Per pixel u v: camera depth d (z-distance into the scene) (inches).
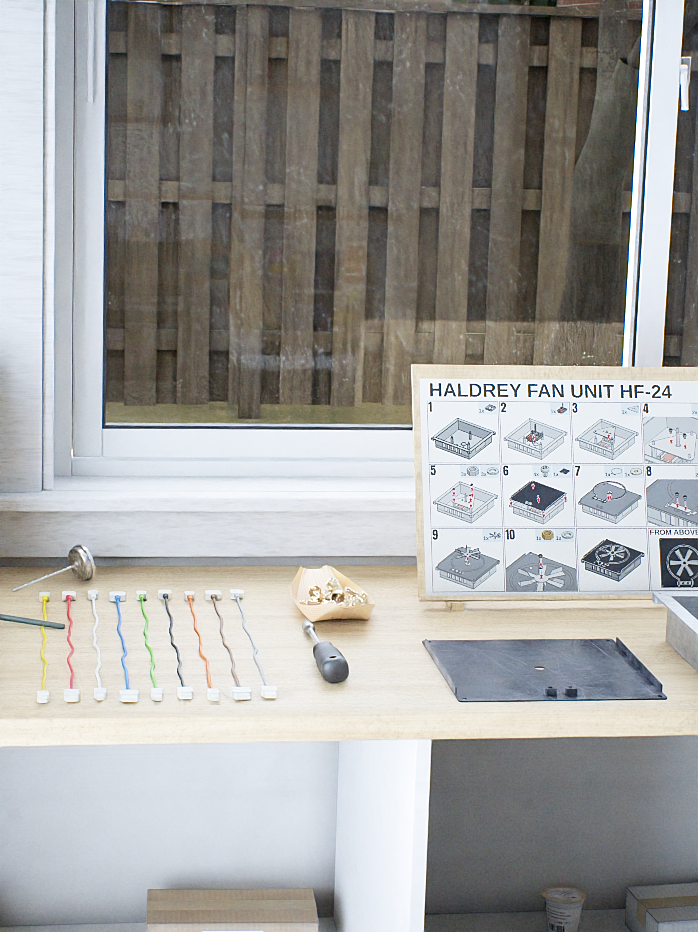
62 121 114.45
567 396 112.07
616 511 111.25
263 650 100.31
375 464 120.77
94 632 101.96
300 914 115.10
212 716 90.28
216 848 119.81
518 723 92.30
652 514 111.50
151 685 94.26
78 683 94.21
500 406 111.43
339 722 91.11
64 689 93.27
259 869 120.44
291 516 116.04
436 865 121.94
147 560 115.91
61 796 117.89
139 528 114.95
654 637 104.77
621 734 93.10
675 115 119.54
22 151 110.02
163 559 116.02
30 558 114.95
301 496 114.91
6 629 102.47
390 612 107.85
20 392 112.50
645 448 112.15
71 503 112.86
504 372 111.85
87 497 113.03
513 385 111.76
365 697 93.52
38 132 110.03
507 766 121.35
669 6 118.25
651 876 124.03
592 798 122.50
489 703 93.23
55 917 119.26
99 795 118.20
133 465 118.77
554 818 122.41
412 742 94.88
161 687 94.01
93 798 118.18
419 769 94.17
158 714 90.21
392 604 109.42
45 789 117.68
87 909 119.44
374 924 105.76
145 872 119.49
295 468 120.14
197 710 90.92
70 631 102.01
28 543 114.24
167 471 119.12
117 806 118.48
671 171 120.15
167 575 113.91
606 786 122.48
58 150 114.72
